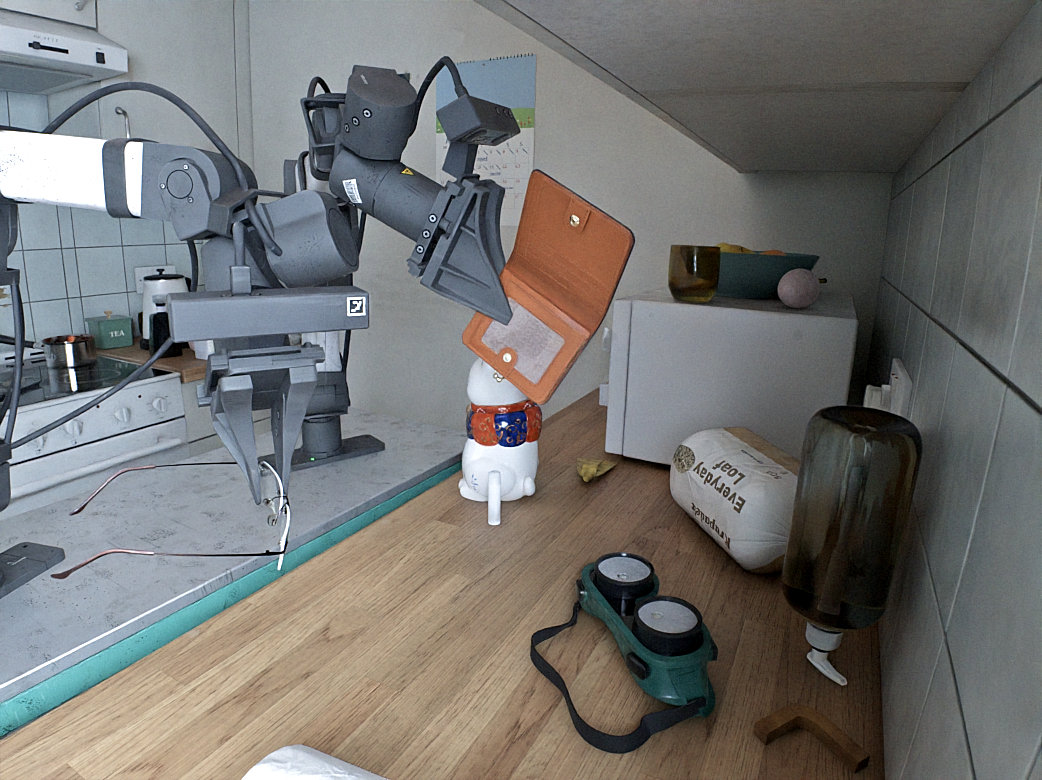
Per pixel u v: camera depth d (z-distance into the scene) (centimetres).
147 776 38.4
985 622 26.2
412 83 162.1
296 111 182.4
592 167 145.1
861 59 43.1
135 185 43.3
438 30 155.3
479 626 57.4
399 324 181.2
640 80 53.9
